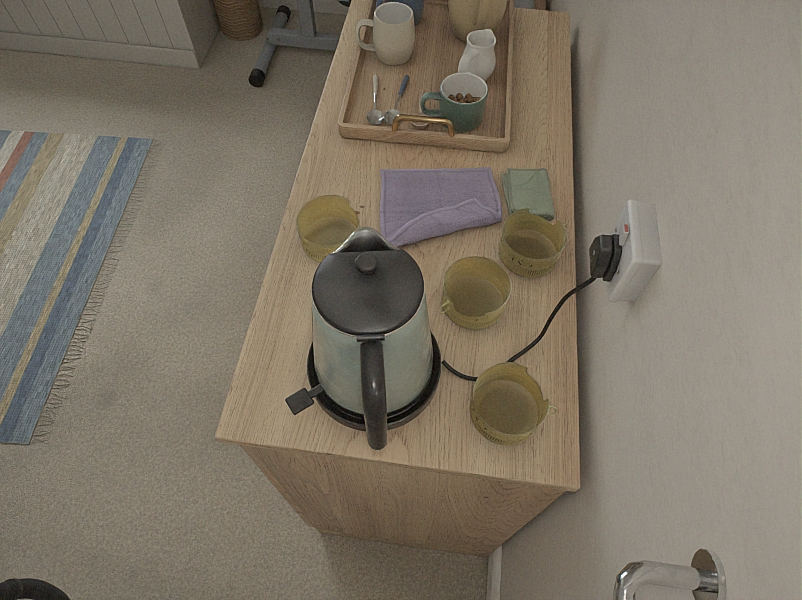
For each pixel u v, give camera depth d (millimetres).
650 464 548
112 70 2382
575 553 756
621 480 620
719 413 432
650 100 679
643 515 550
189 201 2026
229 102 2293
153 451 1569
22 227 1949
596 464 714
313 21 2310
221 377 1684
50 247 1909
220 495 1512
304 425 734
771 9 428
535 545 998
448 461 714
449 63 1098
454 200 925
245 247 1928
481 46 1050
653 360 573
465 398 757
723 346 438
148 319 1780
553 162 980
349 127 975
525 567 1058
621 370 665
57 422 1606
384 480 855
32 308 1788
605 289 769
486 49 1004
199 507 1496
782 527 342
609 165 824
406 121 1014
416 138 979
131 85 2336
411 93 1052
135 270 1872
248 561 1431
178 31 2258
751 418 389
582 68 1101
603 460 689
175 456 1563
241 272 1876
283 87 2345
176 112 2259
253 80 2312
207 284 1849
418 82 1068
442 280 852
